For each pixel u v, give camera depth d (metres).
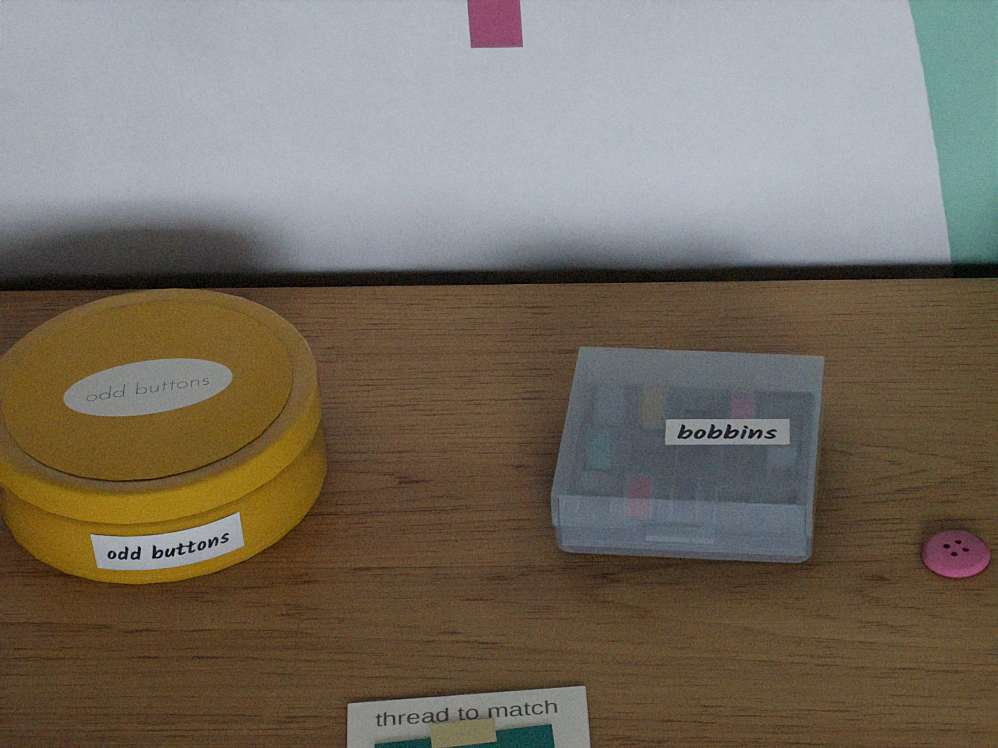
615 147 1.186
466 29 1.147
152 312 1.120
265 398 1.075
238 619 1.044
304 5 1.139
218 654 1.029
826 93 1.169
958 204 1.207
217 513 1.049
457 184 1.199
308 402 1.073
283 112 1.174
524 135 1.182
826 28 1.148
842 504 1.091
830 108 1.174
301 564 1.068
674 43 1.152
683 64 1.159
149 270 1.229
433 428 1.132
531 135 1.182
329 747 0.991
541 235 1.217
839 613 1.042
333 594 1.054
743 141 1.184
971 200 1.205
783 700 1.006
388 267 1.228
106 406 1.073
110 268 1.228
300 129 1.180
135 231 1.215
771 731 0.994
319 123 1.178
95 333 1.110
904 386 1.149
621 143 1.185
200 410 1.070
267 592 1.056
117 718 1.004
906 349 1.169
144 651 1.031
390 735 0.992
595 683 1.014
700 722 0.998
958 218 1.211
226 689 1.015
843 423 1.131
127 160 1.190
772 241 1.219
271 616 1.045
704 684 1.013
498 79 1.163
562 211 1.208
